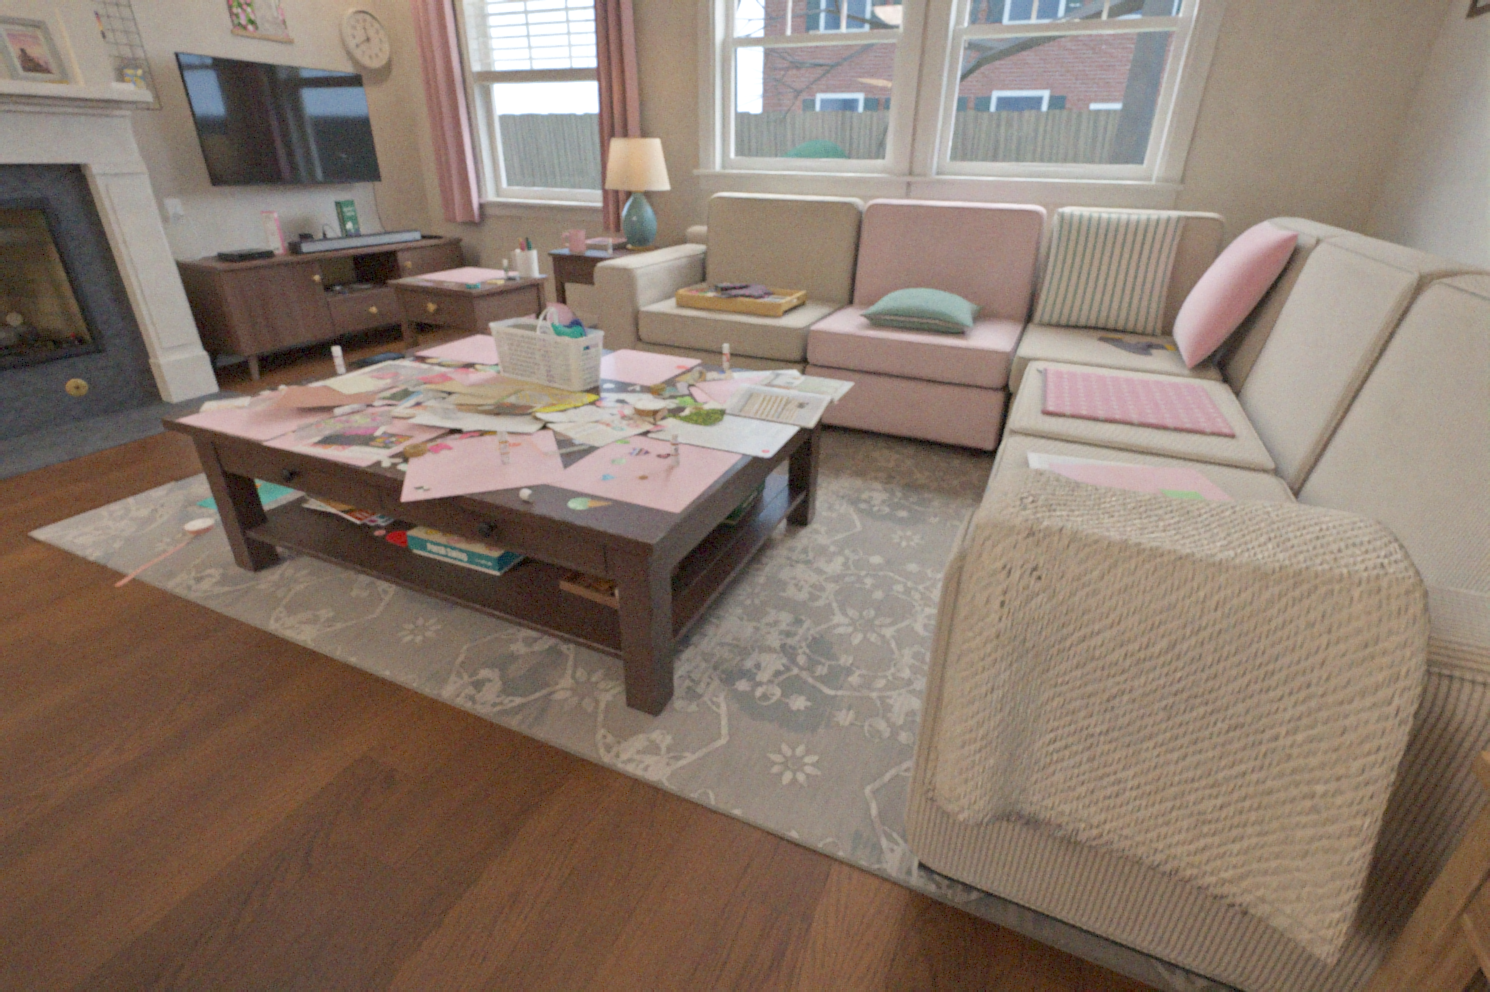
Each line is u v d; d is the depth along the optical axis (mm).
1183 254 2687
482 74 4124
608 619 1512
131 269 2914
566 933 1039
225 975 978
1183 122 2878
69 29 2656
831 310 3074
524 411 1745
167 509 2207
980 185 3272
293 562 1939
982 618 794
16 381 2700
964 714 814
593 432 1654
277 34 3634
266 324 3451
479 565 1667
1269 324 2105
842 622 1733
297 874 1116
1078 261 2695
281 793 1255
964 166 3358
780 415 1759
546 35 3915
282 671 1547
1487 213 1965
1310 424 1557
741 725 1414
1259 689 707
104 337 2910
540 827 1201
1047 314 2783
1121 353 2436
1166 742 761
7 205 2570
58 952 1002
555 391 1928
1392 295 1391
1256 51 2717
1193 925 897
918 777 1012
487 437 1616
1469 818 711
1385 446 1225
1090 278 2678
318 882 1105
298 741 1366
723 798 1253
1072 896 959
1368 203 2753
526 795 1261
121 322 2966
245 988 964
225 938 1024
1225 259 2248
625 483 1404
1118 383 2069
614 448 1570
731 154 3799
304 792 1258
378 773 1299
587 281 3572
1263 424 1835
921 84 3225
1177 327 2408
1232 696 719
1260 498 1391
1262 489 1432
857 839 1182
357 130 3979
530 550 1395
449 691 1489
